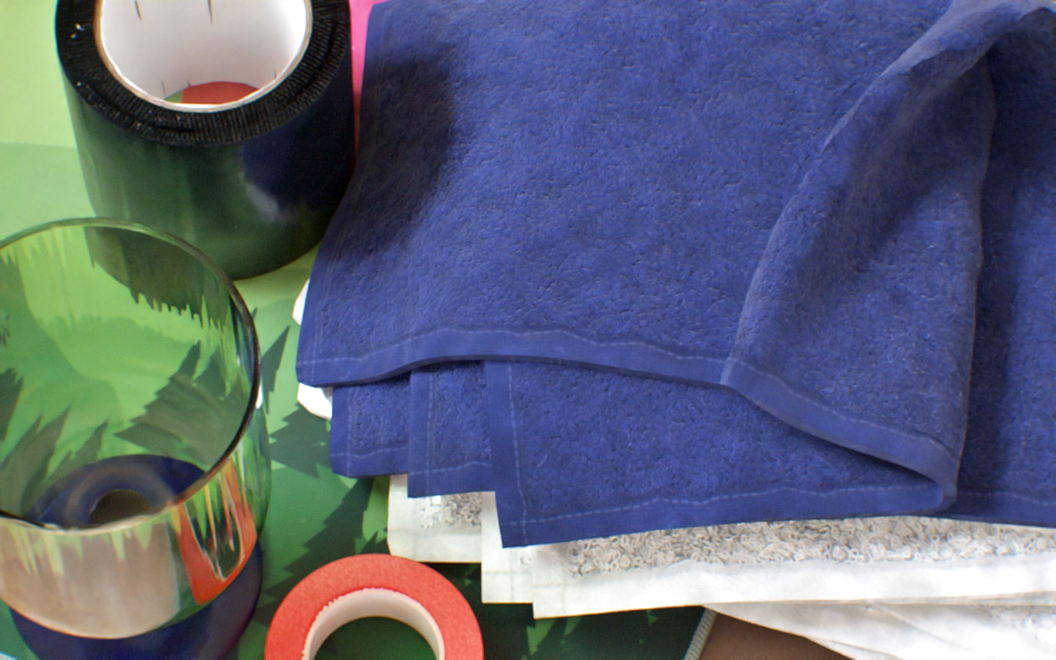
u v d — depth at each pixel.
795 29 0.834
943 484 0.766
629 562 0.788
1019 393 0.795
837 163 0.782
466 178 0.822
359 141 0.870
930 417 0.770
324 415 0.835
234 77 0.890
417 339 0.803
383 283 0.826
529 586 0.799
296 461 0.834
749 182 0.811
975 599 0.782
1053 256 0.814
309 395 0.838
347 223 0.848
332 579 0.796
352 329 0.825
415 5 0.878
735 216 0.806
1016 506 0.778
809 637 0.800
